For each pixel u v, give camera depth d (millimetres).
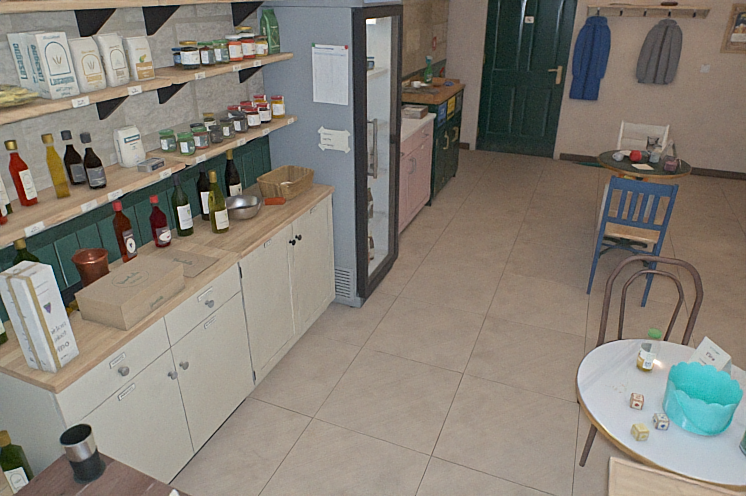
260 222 2524
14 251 1766
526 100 6165
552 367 2866
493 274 3793
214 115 2613
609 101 5819
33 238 1822
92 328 1741
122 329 1733
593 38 5532
